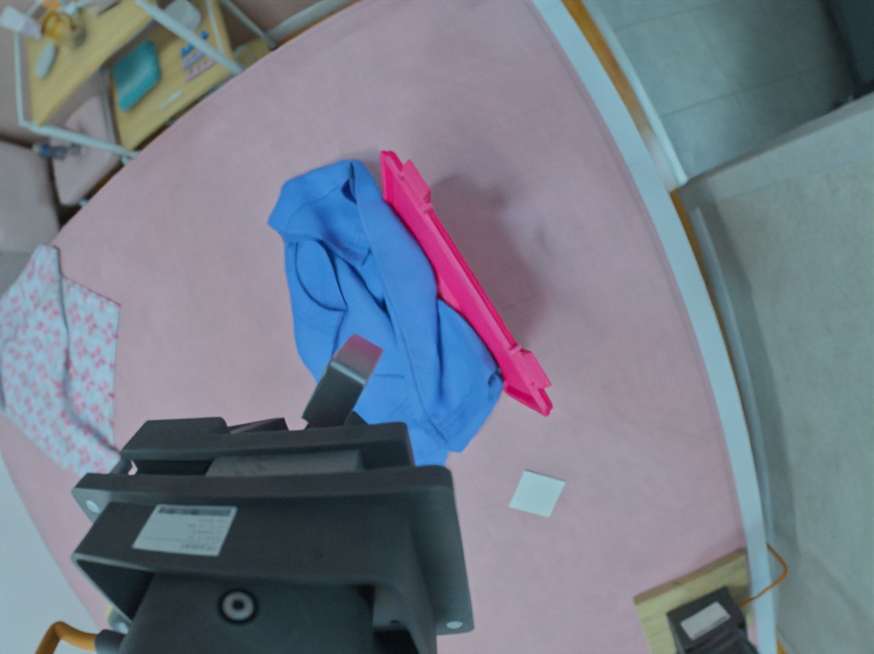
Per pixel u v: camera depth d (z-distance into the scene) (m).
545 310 0.414
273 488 0.081
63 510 0.565
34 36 0.573
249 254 0.448
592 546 0.436
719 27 1.029
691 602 0.408
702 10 1.029
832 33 0.951
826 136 0.482
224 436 0.100
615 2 1.071
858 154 0.430
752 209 0.803
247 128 0.432
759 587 0.417
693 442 0.408
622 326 0.406
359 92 0.412
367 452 0.096
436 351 0.386
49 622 0.513
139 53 0.839
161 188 0.456
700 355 0.398
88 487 0.080
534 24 0.380
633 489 0.423
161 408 0.491
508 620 0.462
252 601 0.063
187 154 0.446
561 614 0.452
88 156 0.923
